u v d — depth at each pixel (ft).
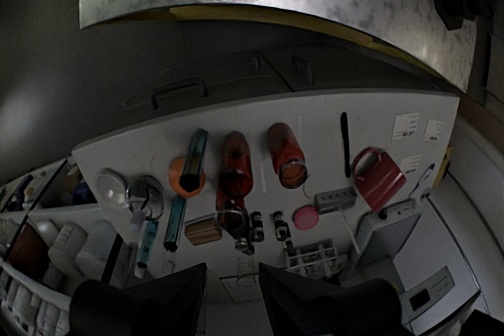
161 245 1.652
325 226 1.643
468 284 1.520
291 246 1.408
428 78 3.649
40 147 3.885
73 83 3.214
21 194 3.237
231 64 2.284
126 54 3.175
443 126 1.148
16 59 2.191
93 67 3.152
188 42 3.254
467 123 2.572
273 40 3.356
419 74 3.618
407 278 2.187
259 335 2.144
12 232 2.088
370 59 2.077
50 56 2.659
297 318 0.177
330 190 1.411
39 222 2.183
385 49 2.489
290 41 3.373
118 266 2.034
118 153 1.120
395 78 1.393
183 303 0.198
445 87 3.214
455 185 3.152
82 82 3.263
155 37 3.105
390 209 1.548
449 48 0.969
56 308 1.172
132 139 1.079
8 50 1.863
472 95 3.737
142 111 1.419
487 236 1.832
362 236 1.613
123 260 2.194
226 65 2.281
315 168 1.290
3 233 1.869
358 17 0.969
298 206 1.473
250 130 1.112
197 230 1.387
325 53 2.390
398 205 1.556
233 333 2.197
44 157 4.096
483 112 2.035
